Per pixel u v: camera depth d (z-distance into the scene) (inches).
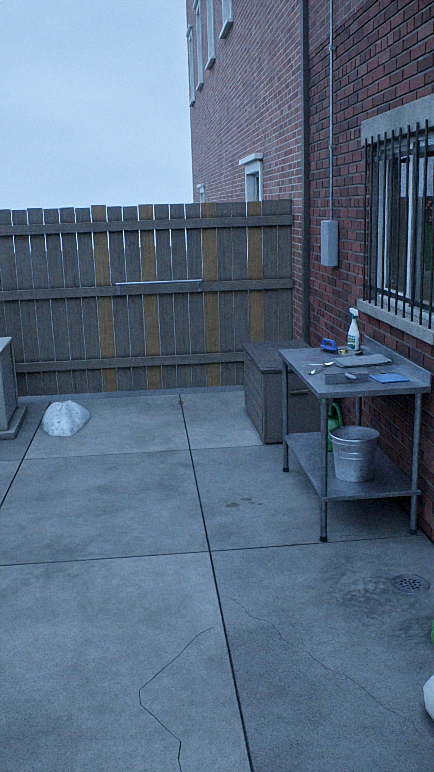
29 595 134.93
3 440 227.97
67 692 107.04
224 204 263.28
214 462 202.37
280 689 106.26
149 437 226.30
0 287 262.99
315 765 91.23
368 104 176.86
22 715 102.23
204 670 111.34
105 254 263.66
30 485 189.67
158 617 126.41
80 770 91.63
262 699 104.21
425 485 153.42
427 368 148.62
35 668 112.98
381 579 136.51
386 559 144.11
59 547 154.07
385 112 163.44
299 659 113.24
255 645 117.33
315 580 137.10
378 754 92.63
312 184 240.64
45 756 94.20
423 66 141.17
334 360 169.24
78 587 137.37
